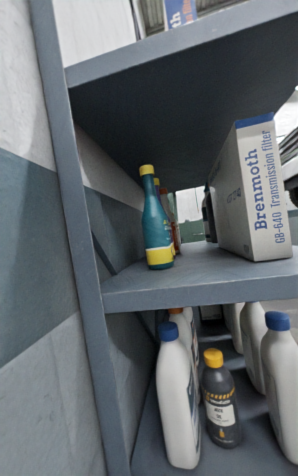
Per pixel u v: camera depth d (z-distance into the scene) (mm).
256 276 240
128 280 334
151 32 3559
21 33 246
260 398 443
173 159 583
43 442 189
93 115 329
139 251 675
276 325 338
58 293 242
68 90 269
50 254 238
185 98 322
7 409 161
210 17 228
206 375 367
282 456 330
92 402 278
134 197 722
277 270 252
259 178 308
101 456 280
